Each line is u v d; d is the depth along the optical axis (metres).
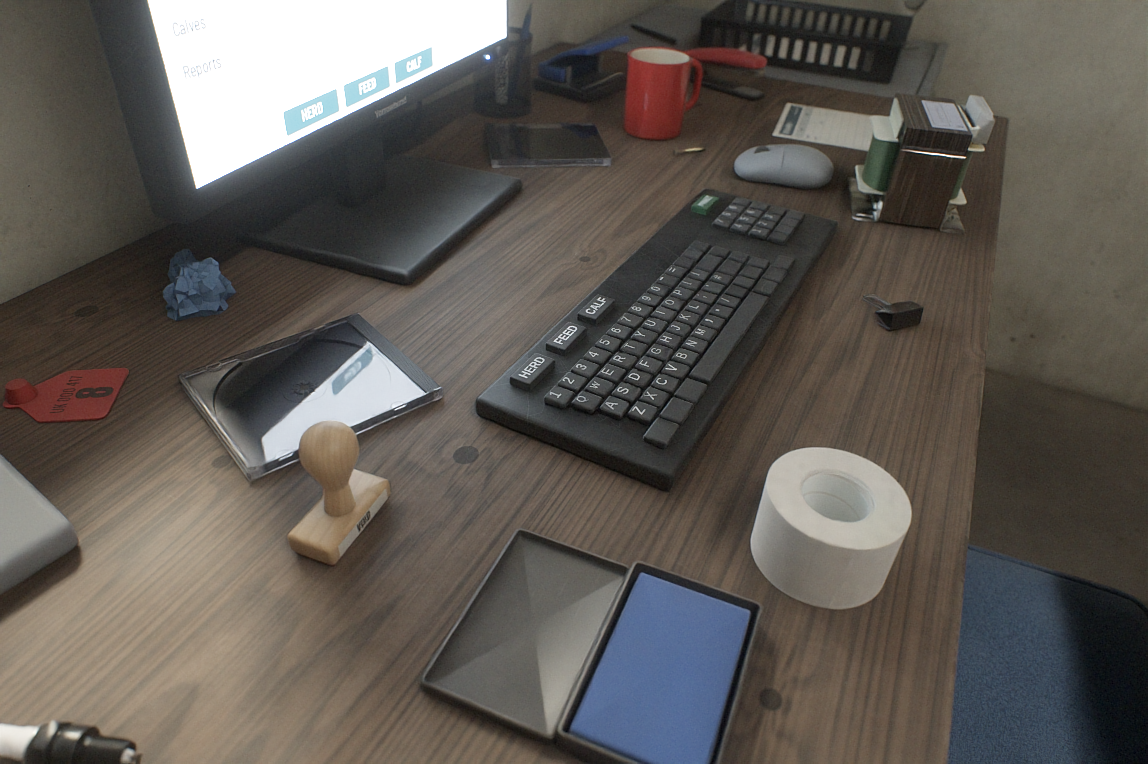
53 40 0.620
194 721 0.365
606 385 0.551
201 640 0.400
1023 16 1.531
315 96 0.630
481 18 0.846
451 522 0.471
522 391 0.551
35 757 0.332
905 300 0.708
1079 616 0.778
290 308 0.653
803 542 0.413
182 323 0.628
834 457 0.458
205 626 0.406
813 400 0.583
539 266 0.729
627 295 0.662
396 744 0.361
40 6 0.604
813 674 0.400
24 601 0.414
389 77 0.717
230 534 0.456
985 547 1.464
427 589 0.431
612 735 0.354
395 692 0.382
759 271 0.695
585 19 1.462
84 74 0.650
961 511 0.498
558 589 0.431
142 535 0.453
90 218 0.692
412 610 0.420
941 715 0.385
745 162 0.906
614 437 0.516
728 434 0.548
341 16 0.634
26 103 0.616
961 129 0.778
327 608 0.418
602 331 0.616
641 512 0.485
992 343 1.897
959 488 0.514
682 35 1.544
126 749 0.341
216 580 0.430
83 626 0.403
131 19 0.465
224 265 0.705
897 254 0.781
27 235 0.647
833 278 0.736
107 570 0.432
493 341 0.627
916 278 0.743
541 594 0.428
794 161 0.884
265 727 0.365
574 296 0.688
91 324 0.621
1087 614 0.782
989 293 0.726
